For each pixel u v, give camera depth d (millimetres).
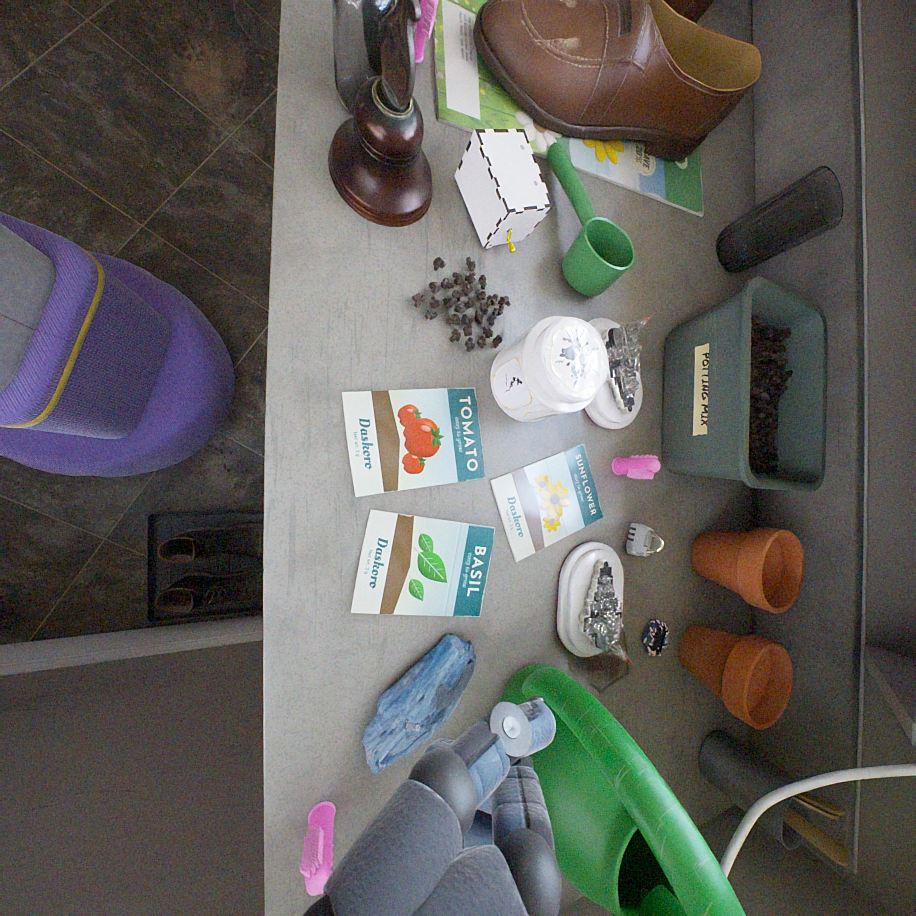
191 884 354
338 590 247
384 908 67
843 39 361
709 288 409
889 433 343
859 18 358
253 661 786
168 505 919
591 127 317
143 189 893
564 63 274
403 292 265
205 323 850
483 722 115
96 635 852
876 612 350
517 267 305
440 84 272
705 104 316
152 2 894
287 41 232
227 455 973
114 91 866
